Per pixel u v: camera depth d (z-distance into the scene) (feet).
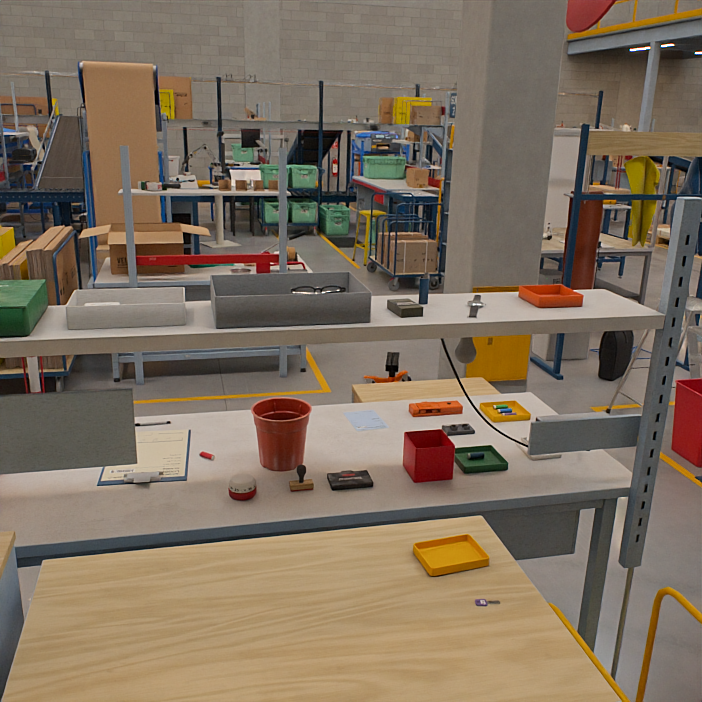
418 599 4.743
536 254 14.618
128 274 16.577
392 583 4.899
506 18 13.063
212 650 4.246
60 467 5.199
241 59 52.911
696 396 13.024
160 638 4.332
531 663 4.211
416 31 55.052
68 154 31.298
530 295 5.920
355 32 54.098
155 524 5.522
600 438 6.184
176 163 34.501
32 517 5.572
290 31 53.074
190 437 6.993
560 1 13.186
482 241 14.271
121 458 5.281
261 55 53.130
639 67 59.871
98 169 23.351
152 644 4.281
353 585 4.867
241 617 4.530
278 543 5.320
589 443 6.174
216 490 6.041
